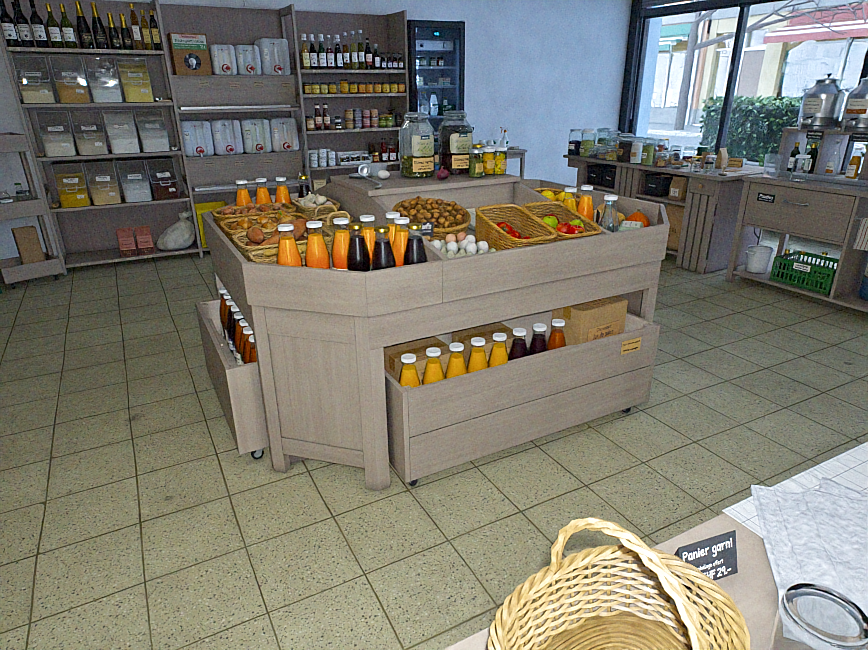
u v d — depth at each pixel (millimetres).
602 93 7198
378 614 1695
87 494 2209
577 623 762
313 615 1694
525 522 2040
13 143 4211
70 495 2205
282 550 1930
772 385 2941
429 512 2092
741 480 2247
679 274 4635
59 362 3263
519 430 2315
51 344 3491
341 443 2177
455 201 2711
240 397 2216
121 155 4662
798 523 923
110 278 4674
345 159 5544
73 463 2391
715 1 6074
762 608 793
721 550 835
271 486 2237
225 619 1686
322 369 2075
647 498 2153
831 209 3721
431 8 5860
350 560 1886
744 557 876
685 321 3730
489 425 2227
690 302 4048
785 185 3934
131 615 1705
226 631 1650
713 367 3129
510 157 6330
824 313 3834
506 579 1808
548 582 723
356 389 2065
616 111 7393
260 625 1666
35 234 4601
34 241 4607
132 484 2259
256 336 2100
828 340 3439
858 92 3777
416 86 5565
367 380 2030
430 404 2055
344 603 1732
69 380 3063
